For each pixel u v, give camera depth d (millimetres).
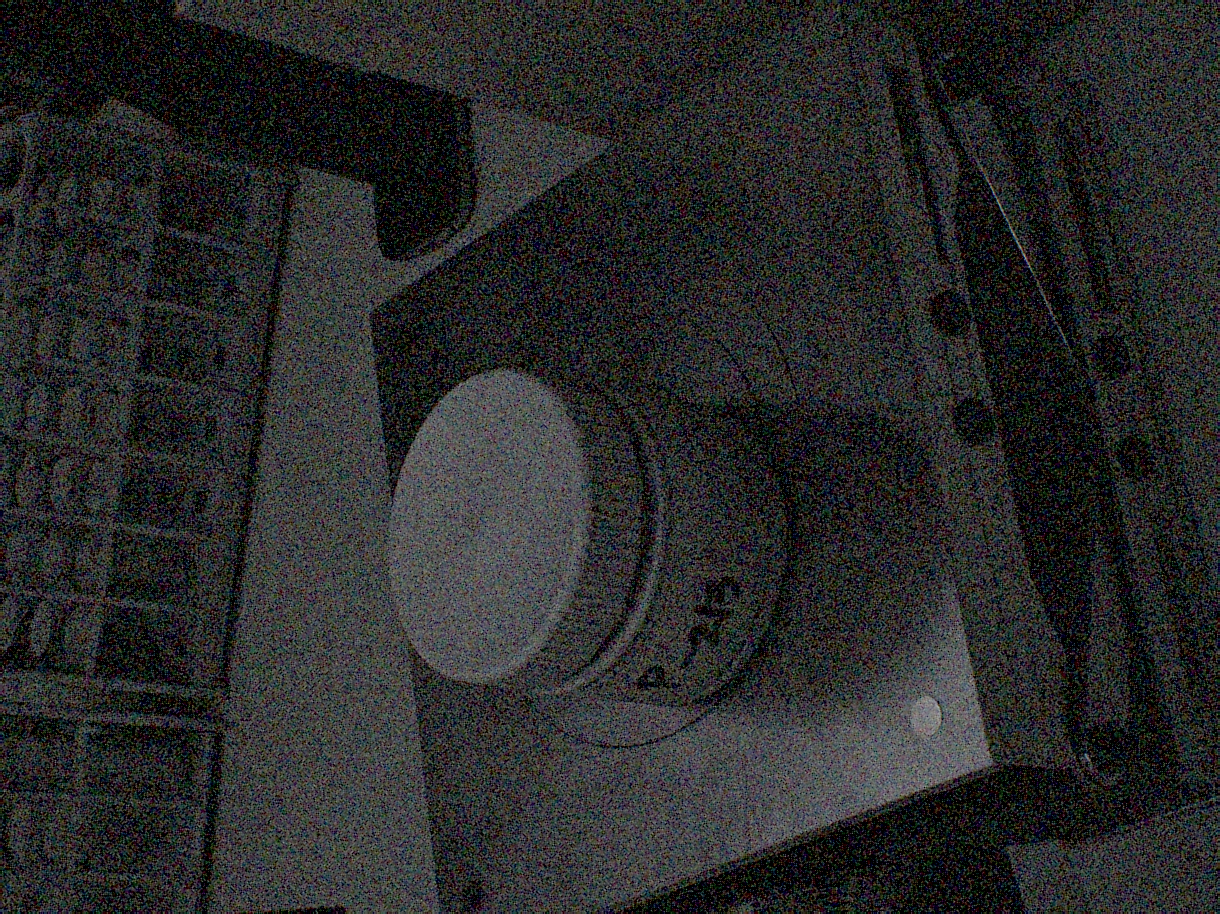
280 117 723
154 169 795
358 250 797
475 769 578
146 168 830
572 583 475
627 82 574
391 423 623
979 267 590
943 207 521
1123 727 501
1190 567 531
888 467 493
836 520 501
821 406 509
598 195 574
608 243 569
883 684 486
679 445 498
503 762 571
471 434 505
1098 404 532
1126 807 536
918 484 486
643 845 531
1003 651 477
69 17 681
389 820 741
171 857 817
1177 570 527
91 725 855
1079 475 558
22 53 652
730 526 499
